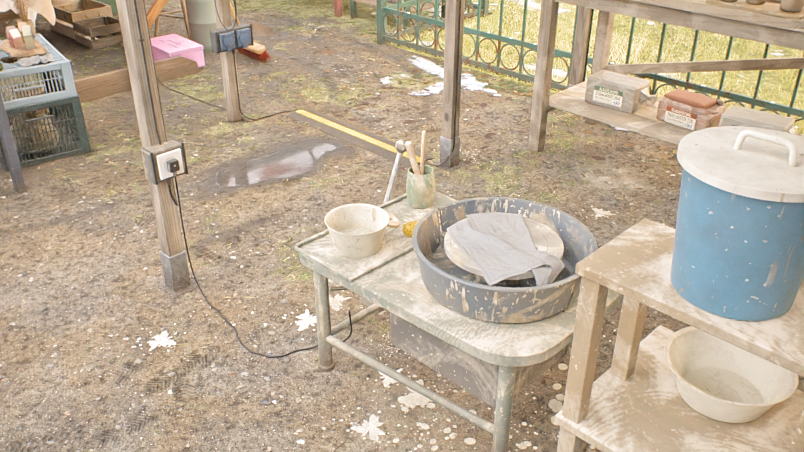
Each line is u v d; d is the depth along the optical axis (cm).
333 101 447.0
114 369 238.2
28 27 365.1
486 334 183.8
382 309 249.8
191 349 246.8
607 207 331.9
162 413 221.2
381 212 219.7
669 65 376.1
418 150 385.3
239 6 648.5
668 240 149.9
